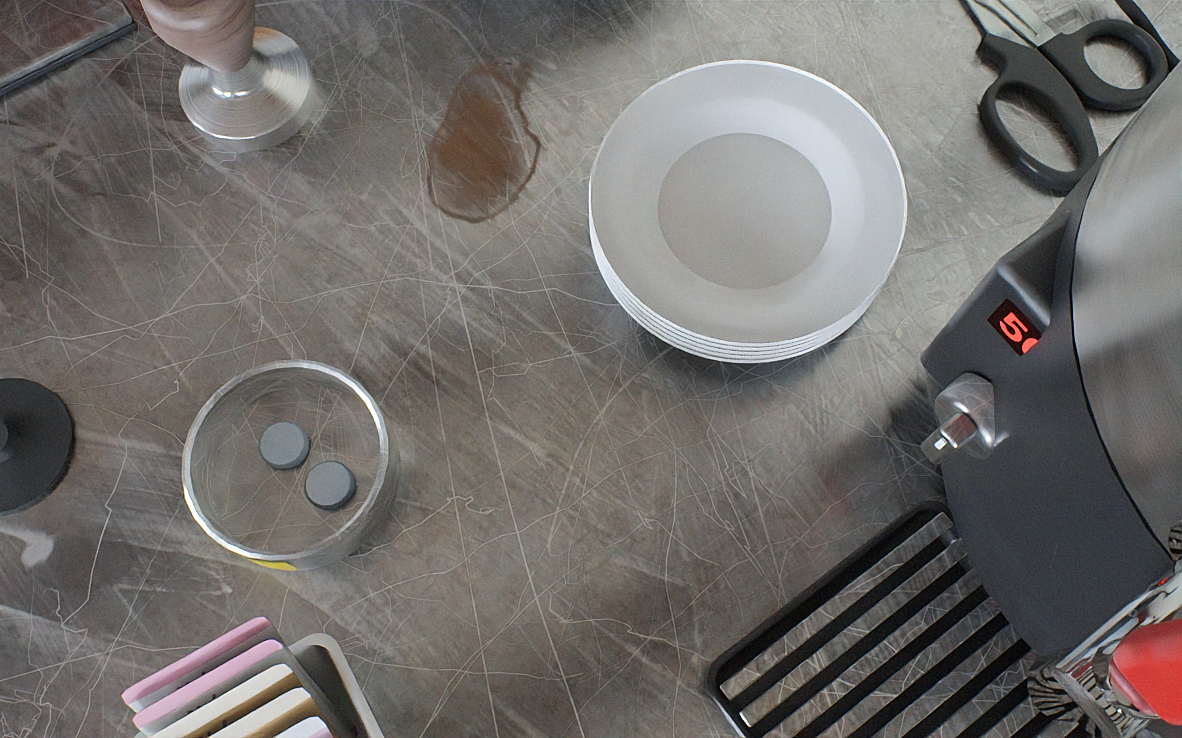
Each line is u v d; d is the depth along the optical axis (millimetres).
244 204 477
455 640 416
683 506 432
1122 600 312
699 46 502
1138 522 283
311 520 428
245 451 437
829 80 495
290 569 419
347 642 416
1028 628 384
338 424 440
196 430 415
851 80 495
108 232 473
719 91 454
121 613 420
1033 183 478
